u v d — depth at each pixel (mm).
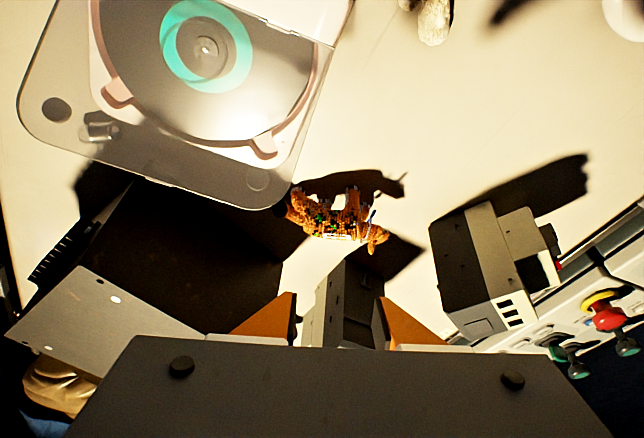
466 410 87
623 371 2188
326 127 259
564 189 285
